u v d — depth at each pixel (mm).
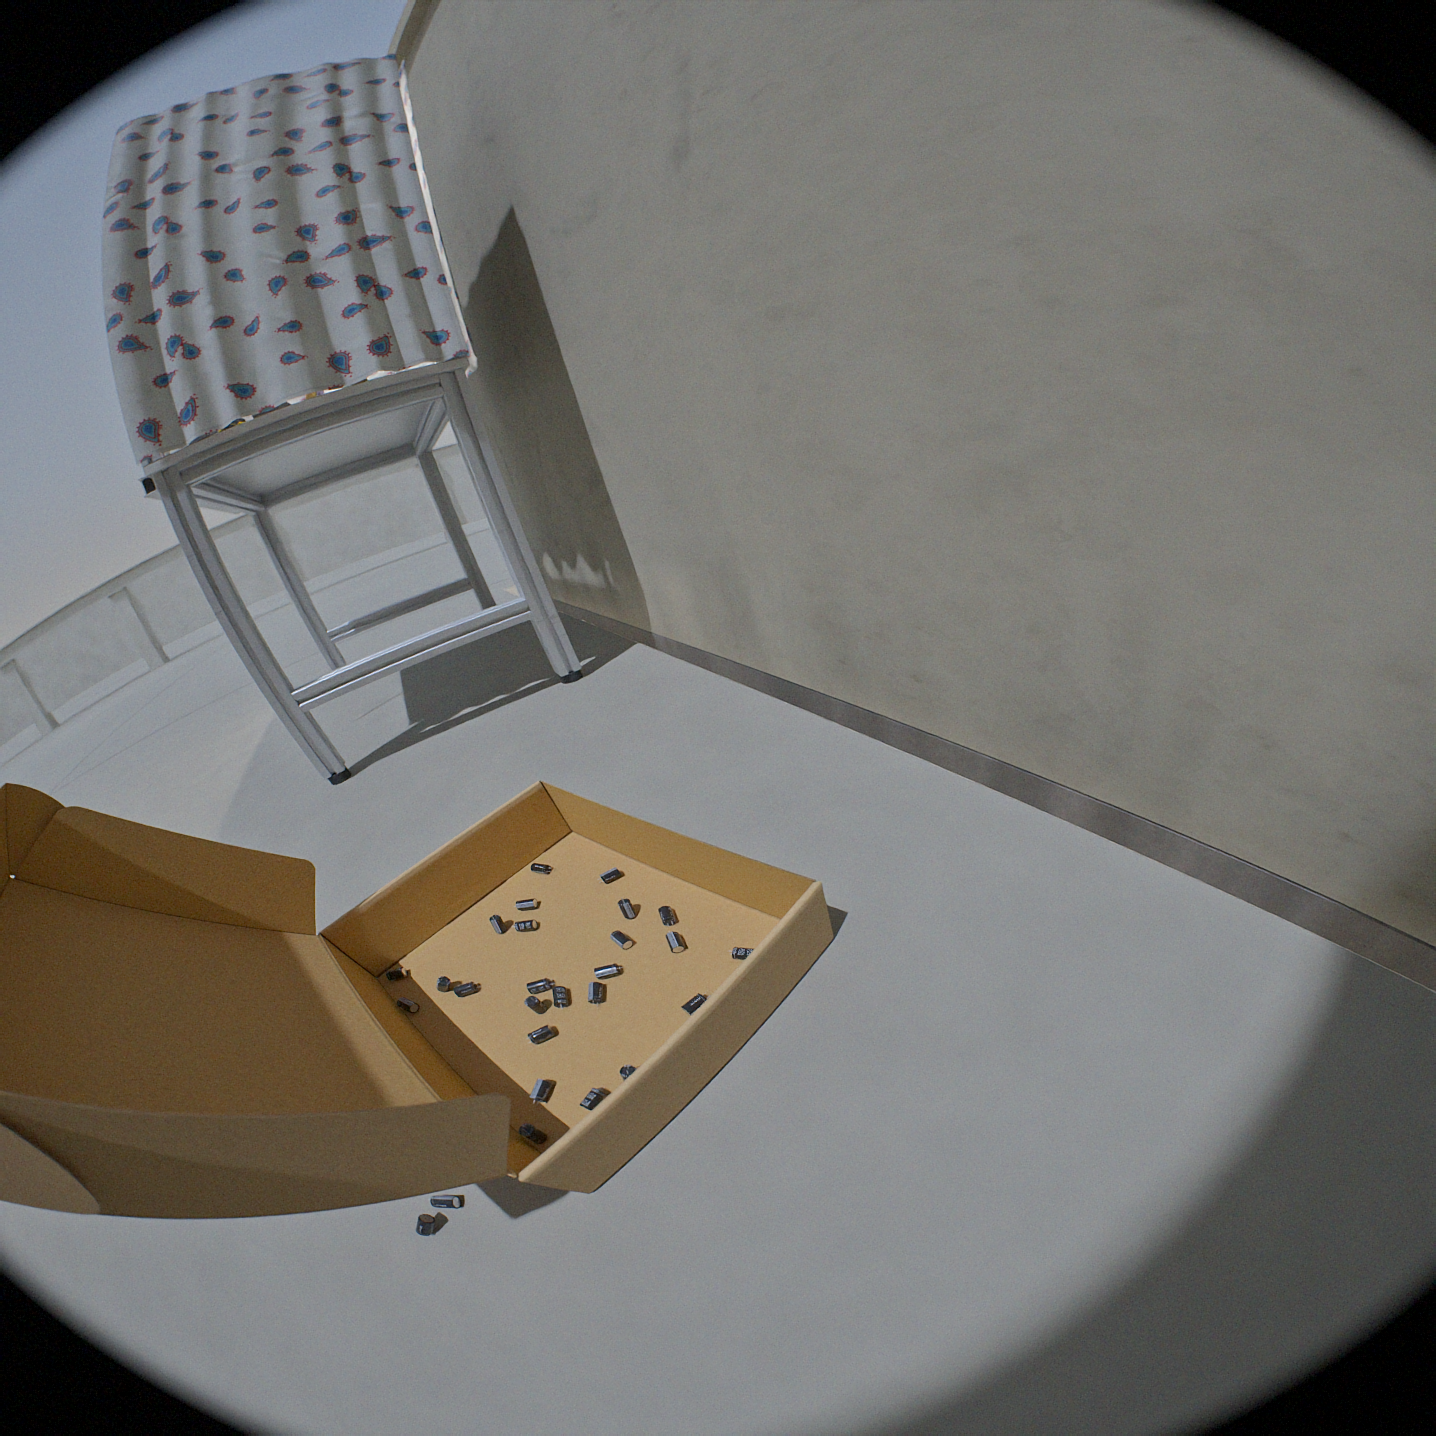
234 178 285
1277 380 187
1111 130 118
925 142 218
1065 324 280
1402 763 220
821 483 602
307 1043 254
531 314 895
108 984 182
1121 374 276
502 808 576
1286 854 334
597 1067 359
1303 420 190
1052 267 251
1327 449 187
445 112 546
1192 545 312
